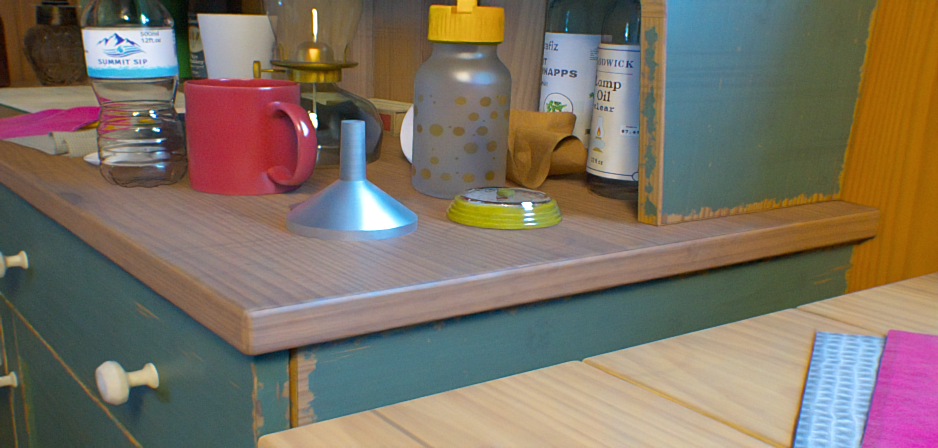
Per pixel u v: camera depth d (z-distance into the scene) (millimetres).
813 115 681
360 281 480
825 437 310
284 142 682
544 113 823
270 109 662
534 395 344
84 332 721
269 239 559
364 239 563
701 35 589
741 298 668
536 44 967
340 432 310
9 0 2119
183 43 1525
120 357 652
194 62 1468
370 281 480
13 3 2126
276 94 665
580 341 586
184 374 548
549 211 615
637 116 669
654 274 582
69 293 737
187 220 600
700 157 625
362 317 466
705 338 412
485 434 312
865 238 711
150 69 661
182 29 1517
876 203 719
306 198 679
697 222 641
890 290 493
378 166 824
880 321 442
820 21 651
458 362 533
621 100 672
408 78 1164
